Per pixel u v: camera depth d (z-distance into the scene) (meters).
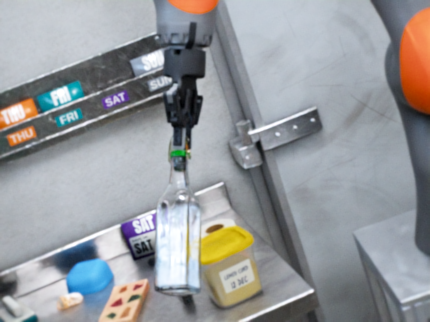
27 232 2.744
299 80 2.735
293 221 2.815
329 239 2.852
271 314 2.310
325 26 2.720
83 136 2.726
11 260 2.750
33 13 2.629
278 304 2.313
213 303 2.406
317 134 2.779
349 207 2.846
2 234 2.729
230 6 2.649
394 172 2.856
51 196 2.739
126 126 2.747
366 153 2.824
